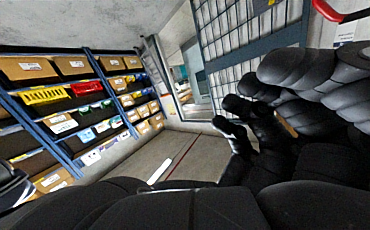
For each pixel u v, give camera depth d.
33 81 1.269
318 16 0.752
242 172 0.063
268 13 0.893
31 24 0.959
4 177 0.219
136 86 2.581
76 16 1.034
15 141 1.297
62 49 1.404
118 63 1.908
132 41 1.805
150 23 1.517
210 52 1.347
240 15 1.009
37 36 1.095
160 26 1.668
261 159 0.054
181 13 1.543
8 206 0.215
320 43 0.784
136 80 2.454
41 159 1.447
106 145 1.775
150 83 2.623
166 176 1.480
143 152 2.361
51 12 0.921
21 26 0.946
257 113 0.058
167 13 1.440
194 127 2.295
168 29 1.835
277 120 0.055
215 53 1.313
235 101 0.062
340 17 0.373
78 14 1.021
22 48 1.172
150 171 1.690
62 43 1.304
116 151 2.194
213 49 1.307
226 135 0.078
